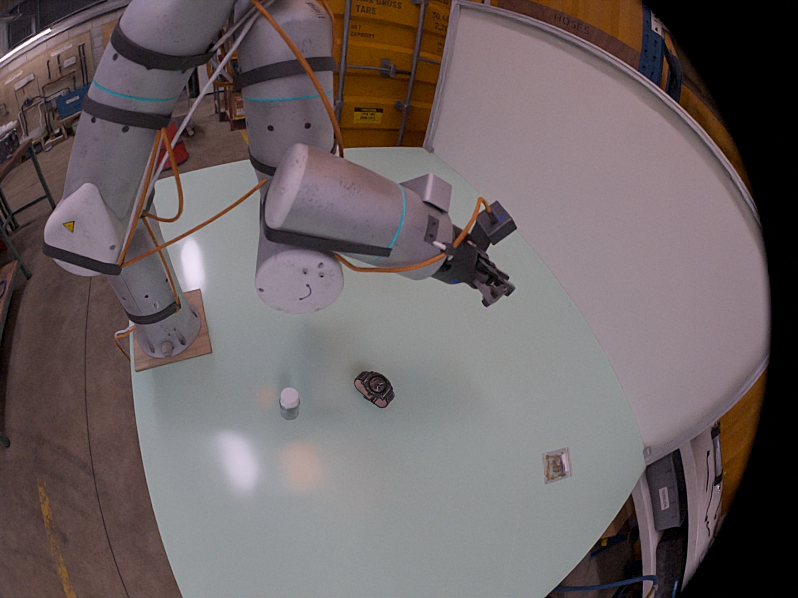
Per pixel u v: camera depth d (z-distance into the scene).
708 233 0.201
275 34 0.209
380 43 1.311
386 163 1.188
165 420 0.576
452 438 0.577
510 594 0.352
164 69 0.191
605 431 0.551
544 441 0.559
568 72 0.464
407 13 1.102
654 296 0.469
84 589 0.739
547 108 0.633
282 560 0.438
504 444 0.563
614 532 0.649
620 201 0.517
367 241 0.306
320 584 0.412
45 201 2.407
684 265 0.328
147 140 0.264
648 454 0.453
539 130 0.715
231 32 0.204
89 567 0.826
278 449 0.562
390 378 0.653
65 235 0.297
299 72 0.242
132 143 0.250
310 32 0.213
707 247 0.218
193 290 0.753
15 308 1.608
